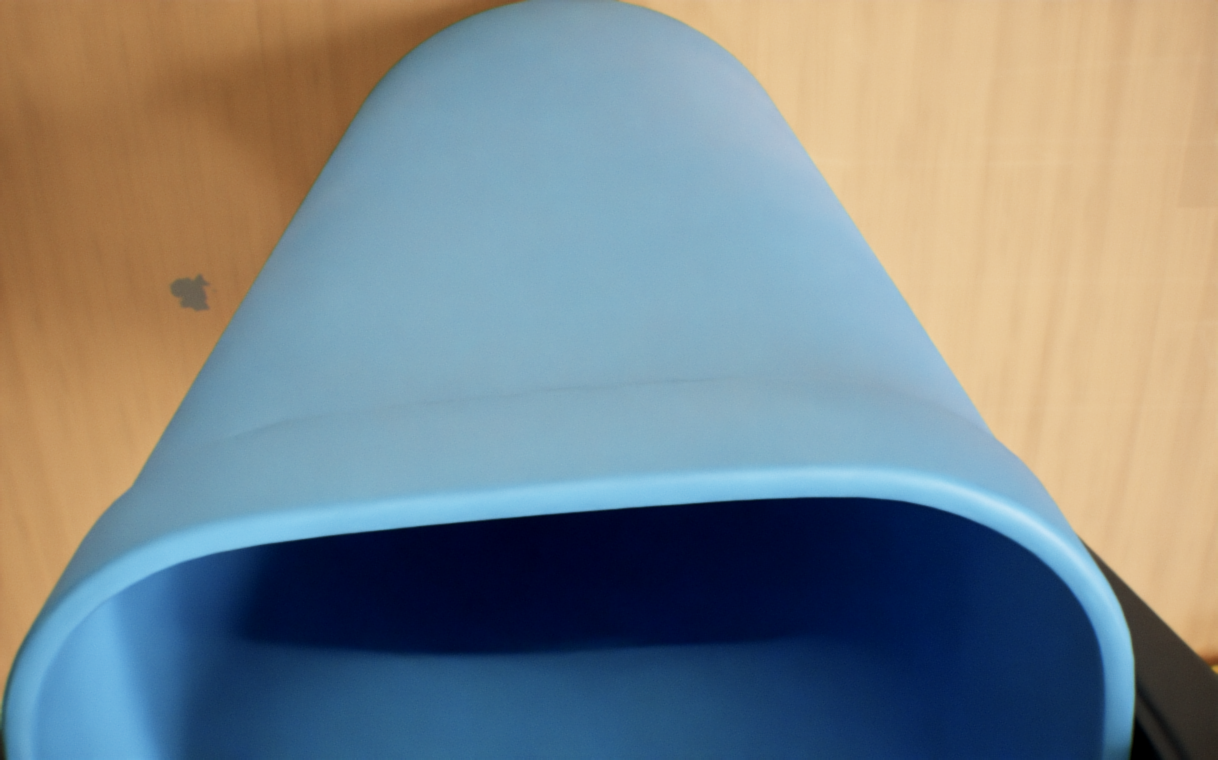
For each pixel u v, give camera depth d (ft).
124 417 0.641
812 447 0.271
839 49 0.572
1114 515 0.686
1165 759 0.298
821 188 0.434
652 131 0.420
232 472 0.280
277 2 0.555
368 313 0.336
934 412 0.293
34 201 0.590
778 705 0.483
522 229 0.366
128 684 0.345
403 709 0.487
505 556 0.551
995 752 0.380
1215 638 0.726
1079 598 0.282
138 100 0.572
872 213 0.607
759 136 0.442
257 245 0.604
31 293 0.610
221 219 0.598
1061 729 0.327
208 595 0.403
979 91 0.583
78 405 0.637
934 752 0.424
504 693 0.502
